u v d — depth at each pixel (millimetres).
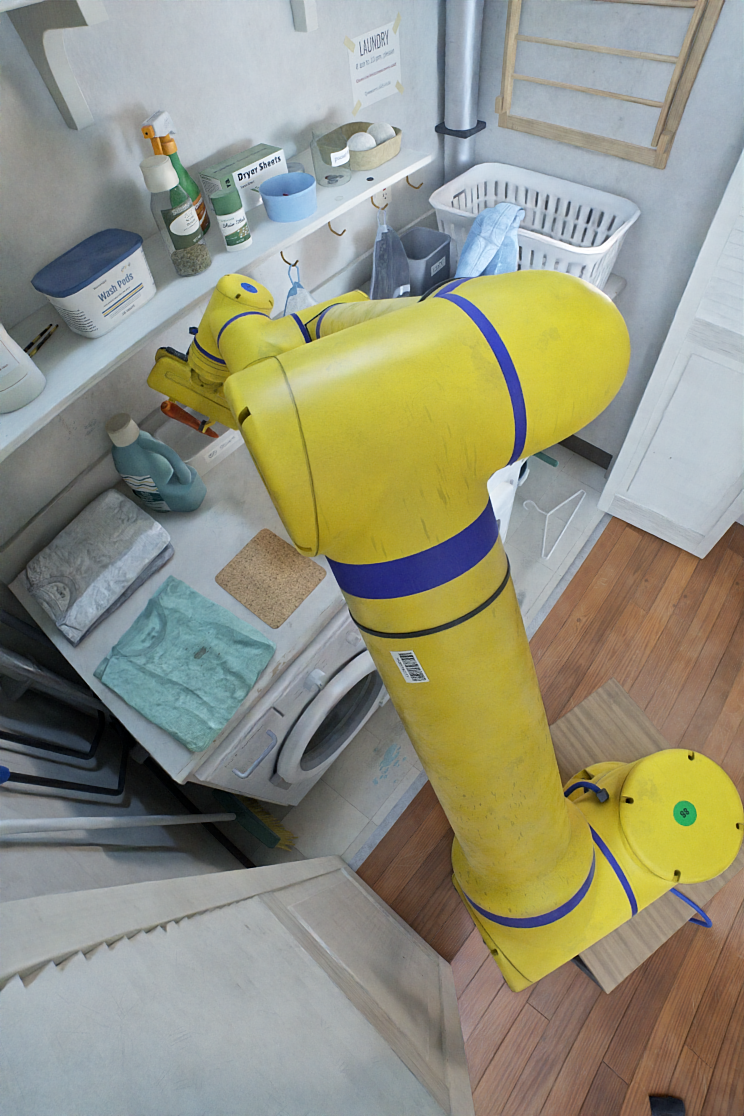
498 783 407
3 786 847
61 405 774
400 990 879
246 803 1634
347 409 269
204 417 1349
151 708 973
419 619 331
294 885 974
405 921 1518
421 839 1640
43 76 725
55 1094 259
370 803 1705
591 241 1507
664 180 1283
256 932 630
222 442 1252
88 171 847
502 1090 1285
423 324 287
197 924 529
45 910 346
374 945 1016
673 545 2098
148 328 837
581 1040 1326
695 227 1322
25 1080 258
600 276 1409
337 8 1027
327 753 1510
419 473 291
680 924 727
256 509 1212
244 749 1061
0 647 1136
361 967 828
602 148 1306
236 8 883
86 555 1142
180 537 1189
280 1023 482
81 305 776
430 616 329
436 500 300
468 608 333
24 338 866
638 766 601
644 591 2009
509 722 384
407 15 1169
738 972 1372
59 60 702
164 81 858
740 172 1003
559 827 473
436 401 279
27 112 740
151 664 1027
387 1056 602
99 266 772
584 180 1421
